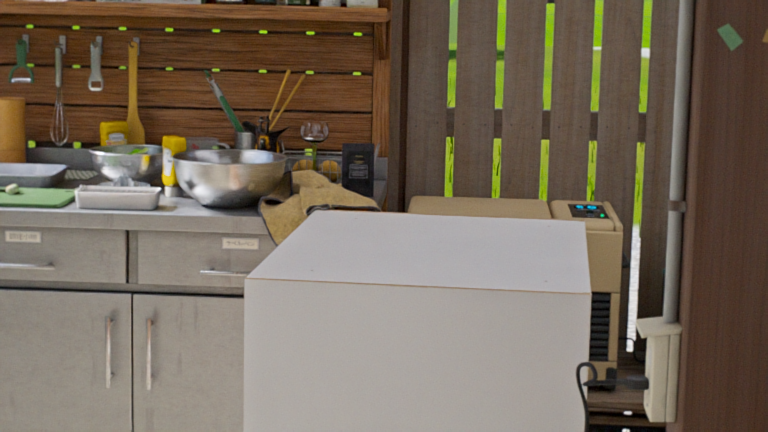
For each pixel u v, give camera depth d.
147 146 3.863
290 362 2.579
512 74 3.990
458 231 3.073
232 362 3.454
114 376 3.478
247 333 2.581
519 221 3.211
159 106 4.066
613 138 4.000
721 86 1.827
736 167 1.841
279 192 3.597
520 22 3.968
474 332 2.531
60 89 3.986
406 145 4.040
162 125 4.026
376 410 2.574
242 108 4.052
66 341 3.473
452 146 11.548
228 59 3.987
